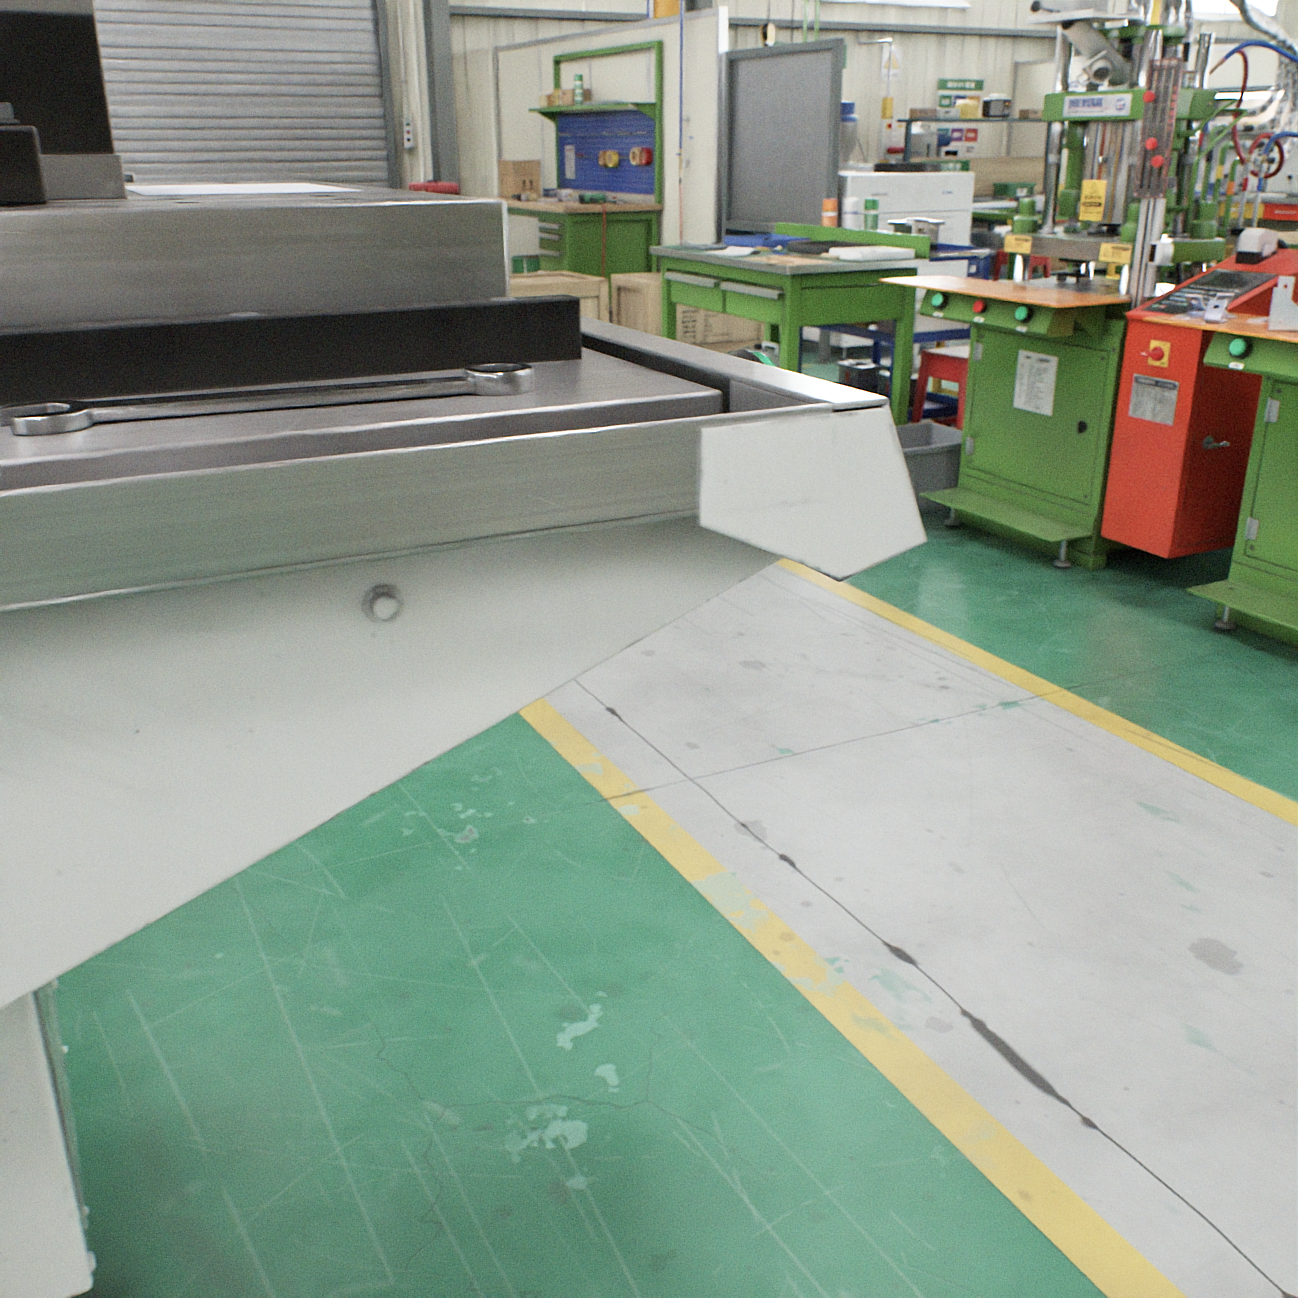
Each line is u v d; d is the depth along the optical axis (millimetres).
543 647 542
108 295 591
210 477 422
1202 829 2465
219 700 486
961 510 4204
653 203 9139
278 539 439
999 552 4126
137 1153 1686
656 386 607
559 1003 1976
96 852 484
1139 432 3702
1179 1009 1955
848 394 542
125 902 495
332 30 10524
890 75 12358
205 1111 1758
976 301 3897
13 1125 572
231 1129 1726
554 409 562
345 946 2118
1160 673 3186
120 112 10008
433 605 513
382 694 516
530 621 535
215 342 599
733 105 8095
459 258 658
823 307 4685
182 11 9996
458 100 11224
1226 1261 1516
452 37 11033
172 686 477
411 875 2323
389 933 2153
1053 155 3978
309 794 516
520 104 10941
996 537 4282
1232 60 11362
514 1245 1543
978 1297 1470
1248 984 2012
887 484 548
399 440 535
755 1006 1967
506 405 565
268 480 431
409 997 1991
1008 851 2392
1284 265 3603
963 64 13366
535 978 2035
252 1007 1970
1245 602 3334
